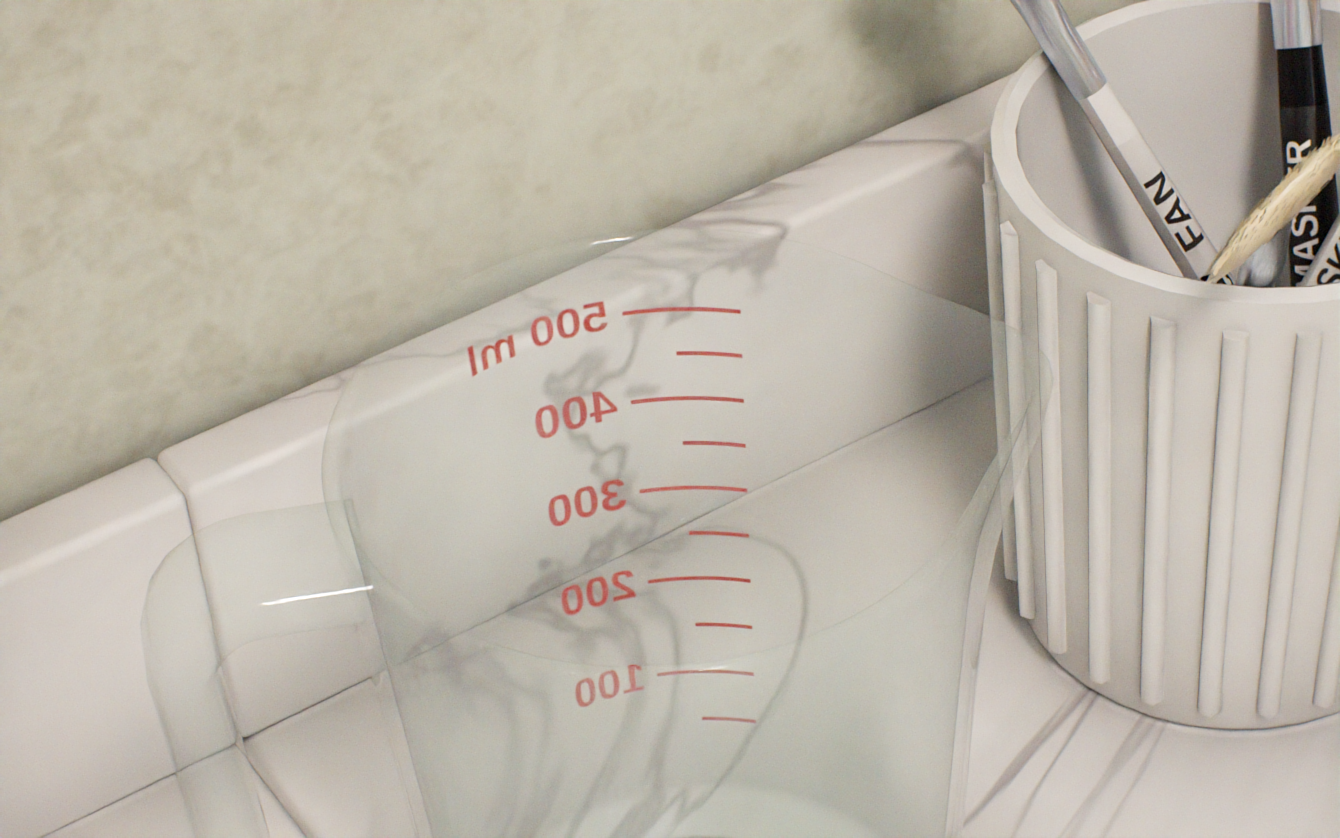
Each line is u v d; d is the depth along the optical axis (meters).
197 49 0.495
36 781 0.538
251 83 0.504
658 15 0.545
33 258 0.499
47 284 0.503
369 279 0.540
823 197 0.572
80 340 0.513
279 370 0.540
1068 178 0.548
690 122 0.563
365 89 0.518
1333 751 0.544
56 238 0.499
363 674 0.569
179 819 0.549
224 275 0.522
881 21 0.576
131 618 0.530
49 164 0.491
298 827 0.547
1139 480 0.513
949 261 0.597
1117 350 0.497
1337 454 0.502
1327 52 0.542
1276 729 0.549
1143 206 0.535
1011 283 0.512
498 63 0.530
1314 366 0.486
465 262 0.551
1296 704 0.543
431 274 0.548
